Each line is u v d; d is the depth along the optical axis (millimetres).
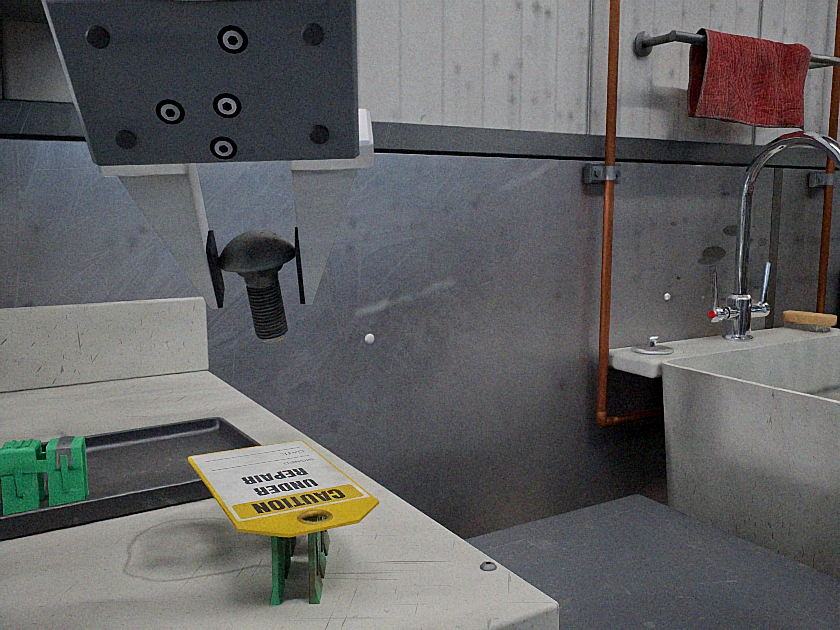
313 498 409
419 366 1117
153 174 265
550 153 1192
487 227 1150
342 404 1060
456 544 458
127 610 384
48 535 471
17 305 841
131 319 887
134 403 785
